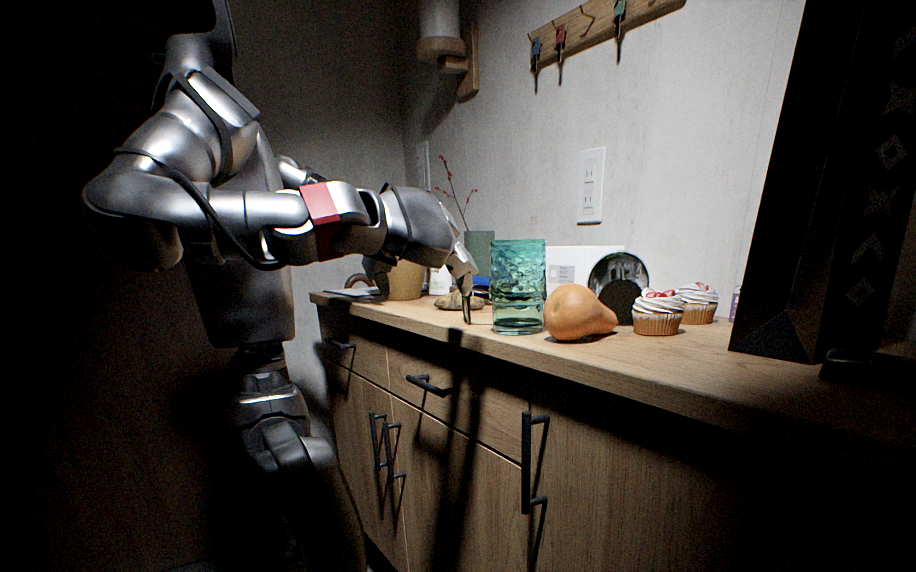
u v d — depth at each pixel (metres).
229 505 1.825
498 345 0.696
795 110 0.491
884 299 0.563
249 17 1.314
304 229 0.499
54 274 1.372
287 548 1.912
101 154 1.334
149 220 0.461
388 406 1.150
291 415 0.824
